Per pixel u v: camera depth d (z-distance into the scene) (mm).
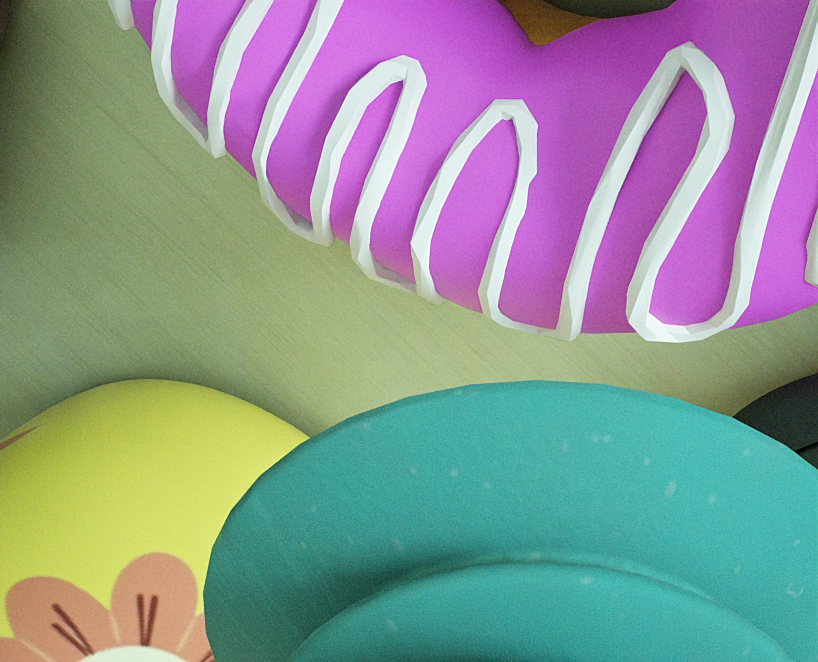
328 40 162
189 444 221
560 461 72
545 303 161
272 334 229
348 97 160
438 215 160
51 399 262
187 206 227
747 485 73
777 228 143
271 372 233
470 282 164
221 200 223
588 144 152
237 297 230
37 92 233
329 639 72
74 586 199
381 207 163
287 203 173
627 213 150
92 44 223
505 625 69
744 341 189
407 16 162
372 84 159
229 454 221
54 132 234
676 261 149
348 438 73
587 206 152
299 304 224
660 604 69
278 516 76
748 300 152
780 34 133
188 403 229
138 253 236
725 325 156
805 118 136
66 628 194
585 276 154
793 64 132
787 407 169
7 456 224
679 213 144
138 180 230
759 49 135
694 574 73
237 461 220
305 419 233
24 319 257
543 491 72
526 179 155
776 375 189
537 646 69
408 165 161
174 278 235
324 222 168
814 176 139
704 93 139
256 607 79
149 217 232
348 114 160
